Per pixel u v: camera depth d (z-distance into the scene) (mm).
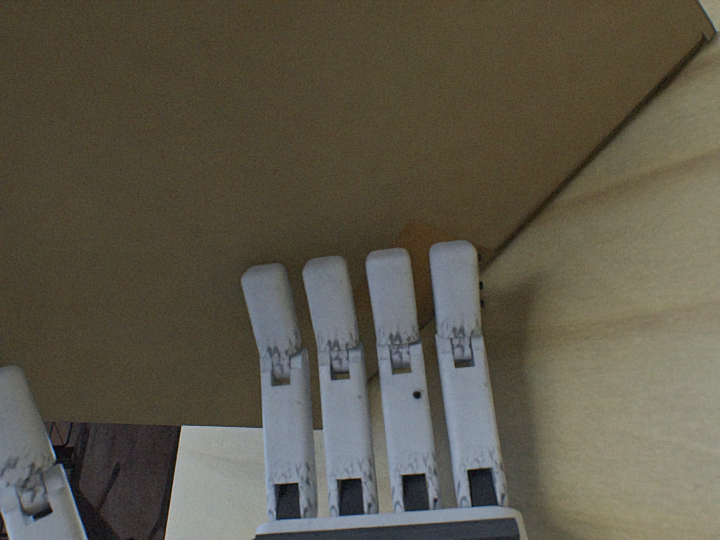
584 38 130
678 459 129
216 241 143
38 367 160
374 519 128
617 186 160
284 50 109
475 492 137
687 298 136
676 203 144
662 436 133
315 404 236
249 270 145
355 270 172
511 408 174
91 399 181
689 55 150
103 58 99
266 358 155
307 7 104
